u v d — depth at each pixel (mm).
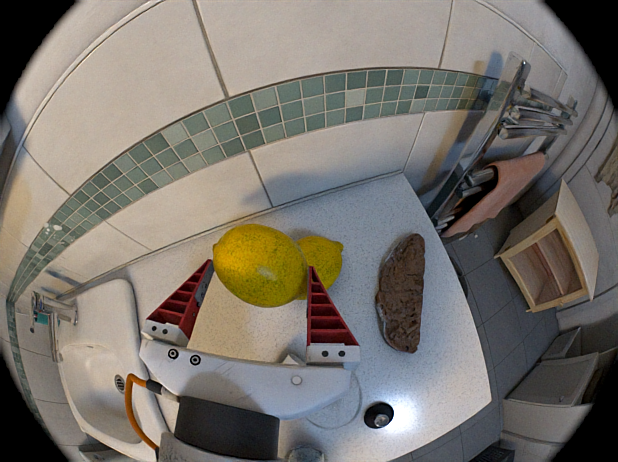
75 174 149
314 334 149
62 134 99
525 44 110
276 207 374
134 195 232
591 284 348
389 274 309
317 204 376
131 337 278
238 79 165
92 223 229
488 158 447
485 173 316
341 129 266
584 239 443
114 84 105
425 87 222
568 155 581
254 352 290
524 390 614
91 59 64
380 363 272
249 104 195
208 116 189
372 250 338
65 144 111
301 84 192
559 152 629
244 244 182
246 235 187
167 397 97
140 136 169
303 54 160
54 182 131
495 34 120
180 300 170
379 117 264
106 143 150
